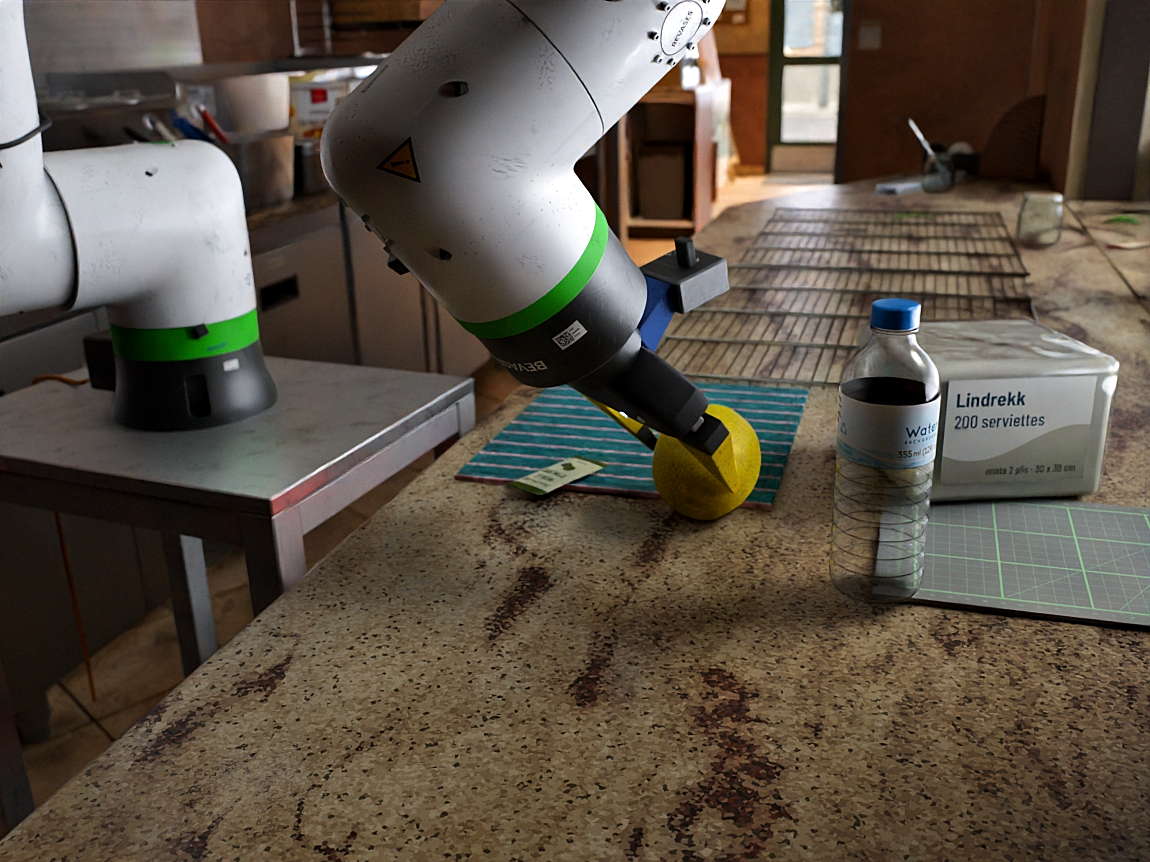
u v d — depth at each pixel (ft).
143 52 10.439
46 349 6.060
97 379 3.563
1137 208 6.675
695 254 2.320
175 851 1.540
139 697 7.200
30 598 6.086
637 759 1.713
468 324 1.994
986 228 6.129
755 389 3.425
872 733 1.760
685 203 22.590
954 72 14.982
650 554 2.389
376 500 10.207
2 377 5.775
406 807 1.619
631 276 2.058
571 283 1.924
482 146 1.724
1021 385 2.466
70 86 9.246
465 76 1.707
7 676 5.964
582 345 2.012
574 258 1.910
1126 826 1.538
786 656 1.985
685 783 1.655
